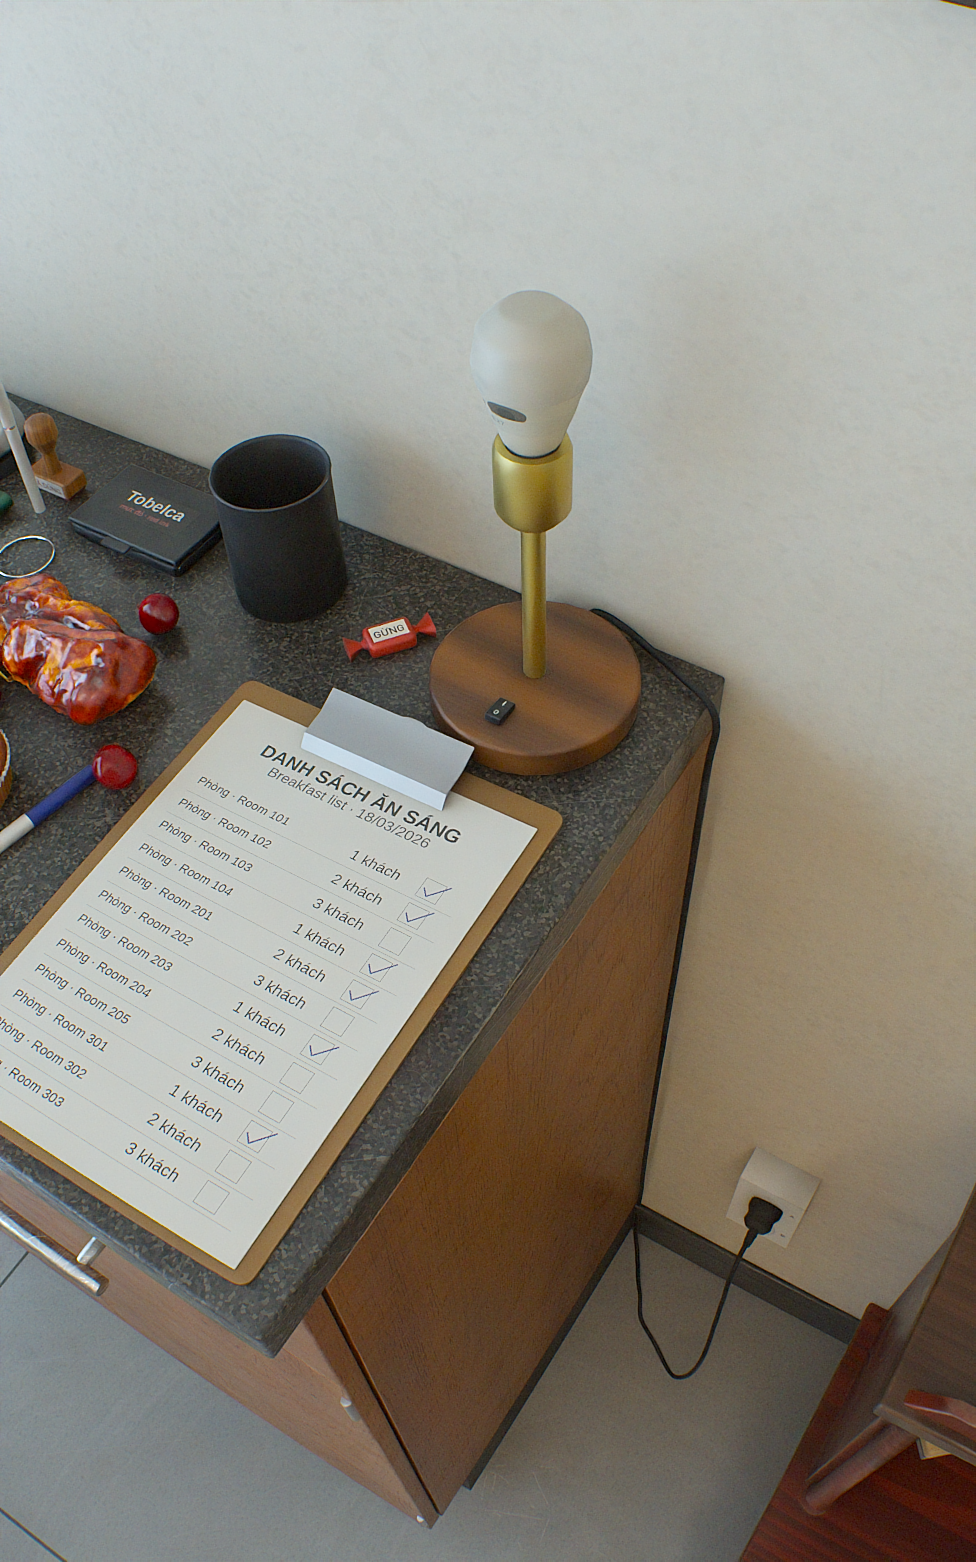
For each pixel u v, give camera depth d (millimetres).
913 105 515
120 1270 1000
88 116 778
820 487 691
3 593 864
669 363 686
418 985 700
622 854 791
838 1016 1051
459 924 723
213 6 667
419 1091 667
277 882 743
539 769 781
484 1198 861
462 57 614
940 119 513
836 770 844
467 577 897
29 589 860
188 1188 632
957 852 835
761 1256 1514
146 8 691
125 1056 677
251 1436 1512
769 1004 1096
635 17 552
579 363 611
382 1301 749
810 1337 1568
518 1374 1370
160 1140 648
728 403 684
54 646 804
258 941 719
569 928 756
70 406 1027
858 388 633
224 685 842
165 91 730
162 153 769
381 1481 1174
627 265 655
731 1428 1504
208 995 699
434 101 642
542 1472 1481
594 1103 1057
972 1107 1038
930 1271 1212
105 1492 1470
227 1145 646
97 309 917
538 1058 824
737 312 640
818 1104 1173
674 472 740
